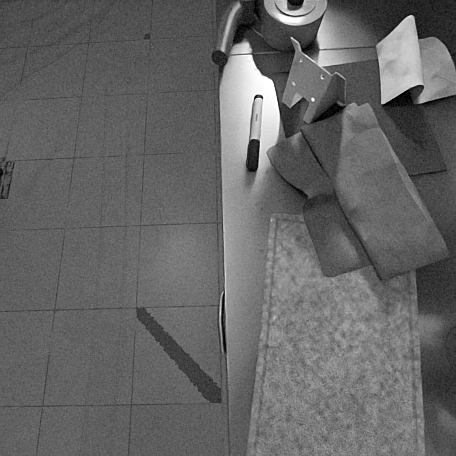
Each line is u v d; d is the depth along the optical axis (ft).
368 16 1.561
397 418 1.035
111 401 3.589
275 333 1.131
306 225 1.239
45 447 3.484
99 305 3.916
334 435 1.029
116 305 3.906
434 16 1.541
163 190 4.340
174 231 4.156
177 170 4.421
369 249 1.141
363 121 1.276
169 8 5.337
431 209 1.253
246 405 1.079
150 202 4.296
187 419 3.499
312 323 1.135
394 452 1.008
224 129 1.408
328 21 1.564
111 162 4.509
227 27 1.403
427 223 1.161
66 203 4.352
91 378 3.671
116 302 3.917
